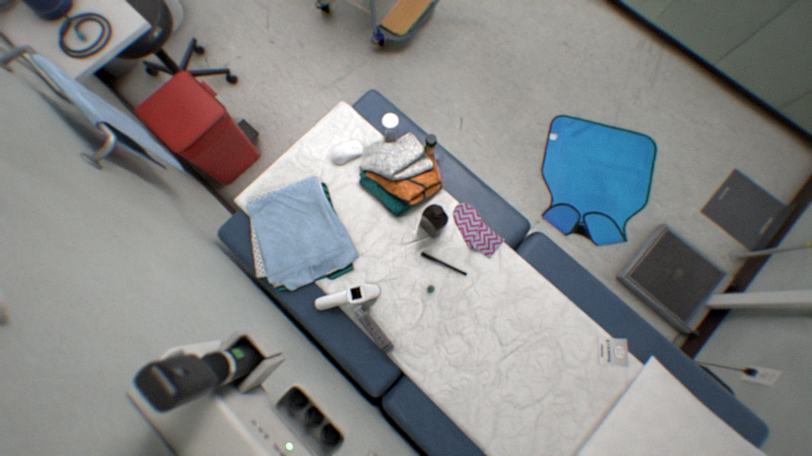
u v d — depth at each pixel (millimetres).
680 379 936
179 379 257
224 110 1534
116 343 382
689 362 947
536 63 2078
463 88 2047
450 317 973
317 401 400
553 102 2024
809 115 1805
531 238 1027
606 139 1967
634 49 2093
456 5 2167
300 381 412
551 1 2168
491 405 925
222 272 885
